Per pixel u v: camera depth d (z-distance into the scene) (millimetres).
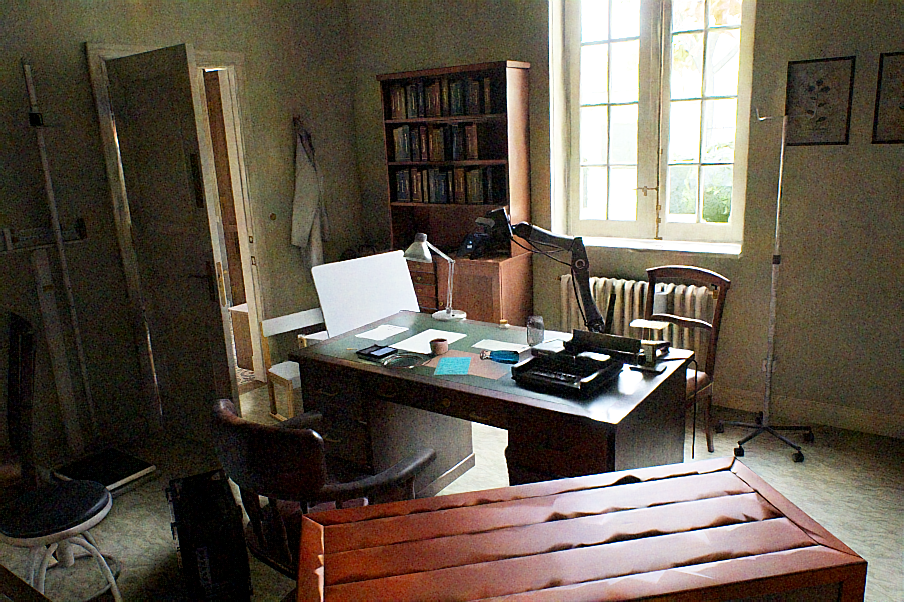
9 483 2710
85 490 2421
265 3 4526
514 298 4502
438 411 2598
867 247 3520
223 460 1989
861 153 3443
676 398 2700
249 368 5179
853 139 3450
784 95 3582
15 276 3476
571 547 1305
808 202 3630
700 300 3891
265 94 4601
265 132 4633
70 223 3667
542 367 2598
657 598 1162
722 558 1251
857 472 3303
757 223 3798
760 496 1446
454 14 4595
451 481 3388
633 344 2491
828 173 3546
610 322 2558
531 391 2440
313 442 1861
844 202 3534
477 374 2630
